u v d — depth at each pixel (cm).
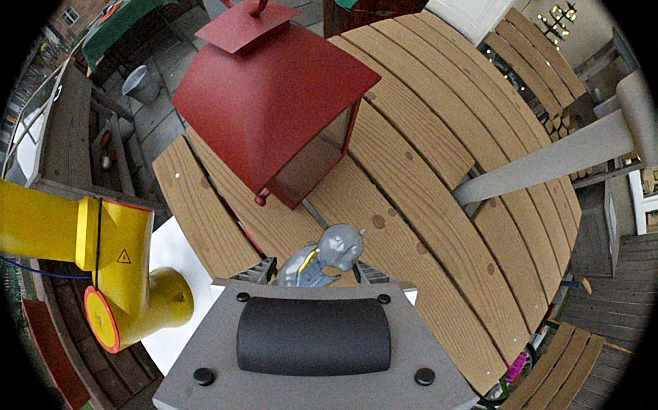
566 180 30.6
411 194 27.2
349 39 32.0
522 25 30.2
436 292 25.2
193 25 124.8
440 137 29.0
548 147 12.5
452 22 132.3
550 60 30.5
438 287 25.3
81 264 12.3
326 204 26.4
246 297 7.6
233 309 6.9
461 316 24.7
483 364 23.1
